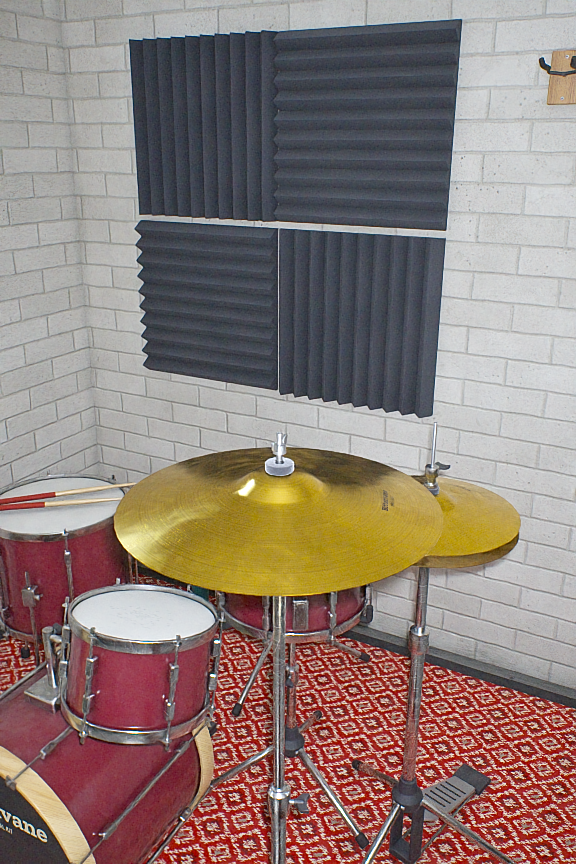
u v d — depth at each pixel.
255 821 1.803
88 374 2.776
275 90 2.117
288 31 2.048
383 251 2.095
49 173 2.455
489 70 1.866
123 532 0.886
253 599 1.559
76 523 1.927
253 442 2.539
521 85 1.843
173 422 2.674
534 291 1.974
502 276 2.000
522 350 2.034
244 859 1.706
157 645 1.265
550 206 1.894
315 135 2.083
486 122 1.905
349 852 1.726
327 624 1.566
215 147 2.254
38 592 1.912
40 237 2.466
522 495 2.157
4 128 2.272
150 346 2.579
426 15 1.894
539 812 1.834
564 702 2.203
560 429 2.051
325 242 2.180
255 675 2.192
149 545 0.851
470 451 2.190
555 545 2.156
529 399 2.065
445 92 1.895
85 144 2.490
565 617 2.208
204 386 2.563
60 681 1.397
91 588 1.962
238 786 1.901
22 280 2.429
